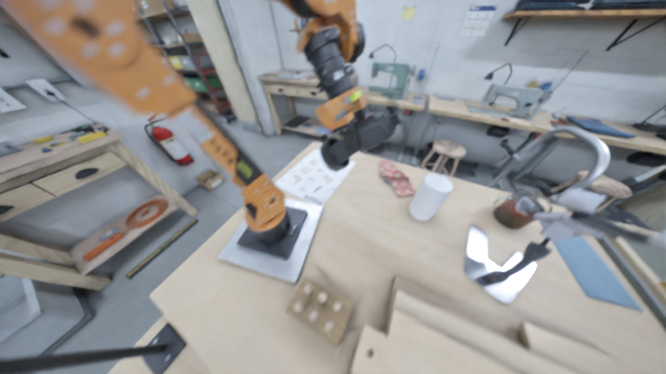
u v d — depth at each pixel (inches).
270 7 75.02
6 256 27.65
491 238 15.40
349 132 11.33
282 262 13.75
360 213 17.99
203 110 6.41
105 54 4.07
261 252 13.96
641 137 42.71
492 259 13.91
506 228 16.16
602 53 43.75
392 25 61.51
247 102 93.03
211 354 9.70
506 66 54.88
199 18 69.12
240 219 17.46
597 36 42.37
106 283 41.16
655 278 11.37
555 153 64.18
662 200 48.70
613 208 57.38
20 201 26.88
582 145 58.63
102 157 34.56
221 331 10.56
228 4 59.57
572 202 7.44
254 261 13.78
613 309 10.84
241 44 69.08
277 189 11.90
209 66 111.36
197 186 71.14
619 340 9.63
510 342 8.67
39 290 32.41
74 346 32.28
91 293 39.89
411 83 72.22
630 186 56.46
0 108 28.23
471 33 53.52
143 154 51.40
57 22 3.39
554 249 14.34
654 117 46.45
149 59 4.78
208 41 75.61
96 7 3.64
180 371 10.98
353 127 11.03
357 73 79.57
